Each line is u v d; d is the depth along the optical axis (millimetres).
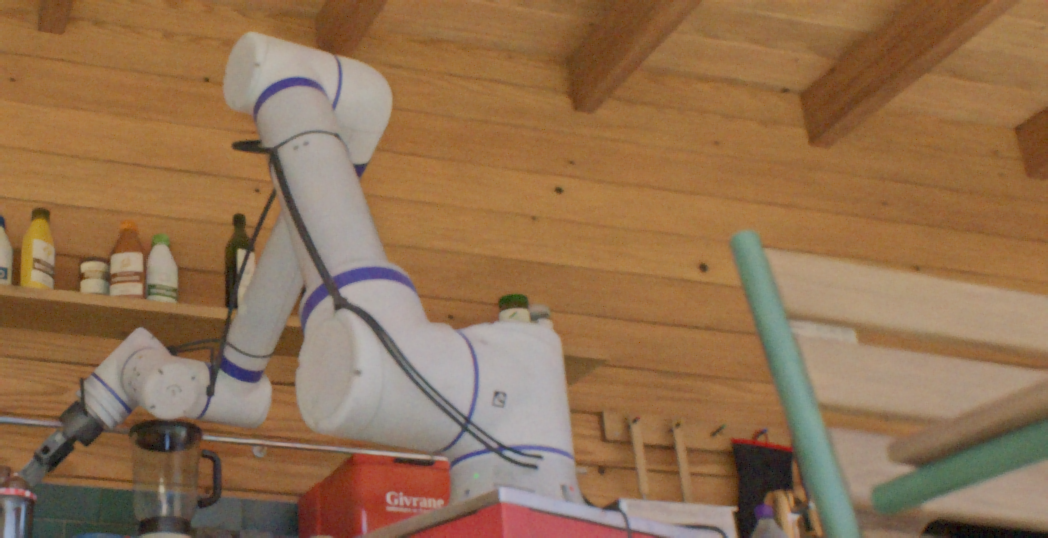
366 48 3611
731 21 3613
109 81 3385
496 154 3579
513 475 1767
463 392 1770
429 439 1788
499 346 1836
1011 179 3983
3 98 3299
